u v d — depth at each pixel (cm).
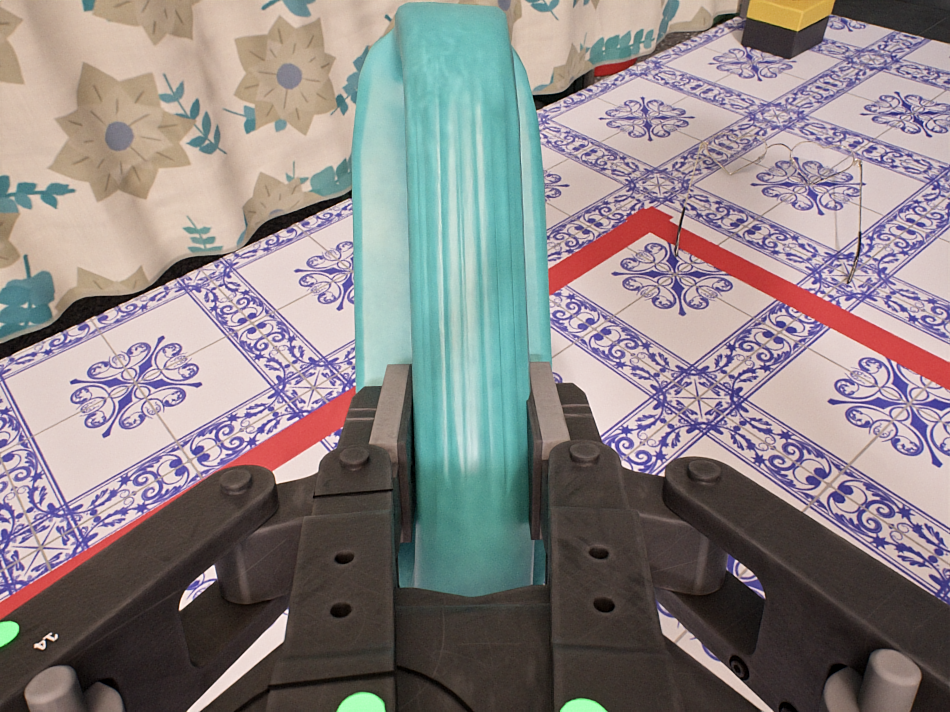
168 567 9.6
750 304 53.3
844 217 60.4
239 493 11.1
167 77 51.1
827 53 83.3
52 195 51.7
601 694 6.7
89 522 42.9
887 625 8.5
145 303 57.5
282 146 61.6
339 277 58.5
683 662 8.1
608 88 80.2
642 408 46.7
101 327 55.6
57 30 46.7
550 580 9.0
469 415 13.6
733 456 43.6
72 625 8.7
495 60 14.7
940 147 67.3
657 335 51.5
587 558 8.9
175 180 56.5
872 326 50.9
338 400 48.7
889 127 70.5
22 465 46.3
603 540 9.2
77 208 52.6
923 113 72.0
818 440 44.1
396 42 16.7
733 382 47.9
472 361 13.6
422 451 13.7
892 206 61.1
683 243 59.1
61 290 56.7
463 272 13.8
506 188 14.2
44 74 46.6
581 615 8.0
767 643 10.0
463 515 13.5
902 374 47.6
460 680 7.9
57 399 50.3
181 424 48.0
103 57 49.4
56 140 49.0
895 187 63.1
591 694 6.7
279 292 57.5
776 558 9.6
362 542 9.2
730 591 11.7
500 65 14.7
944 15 267.2
